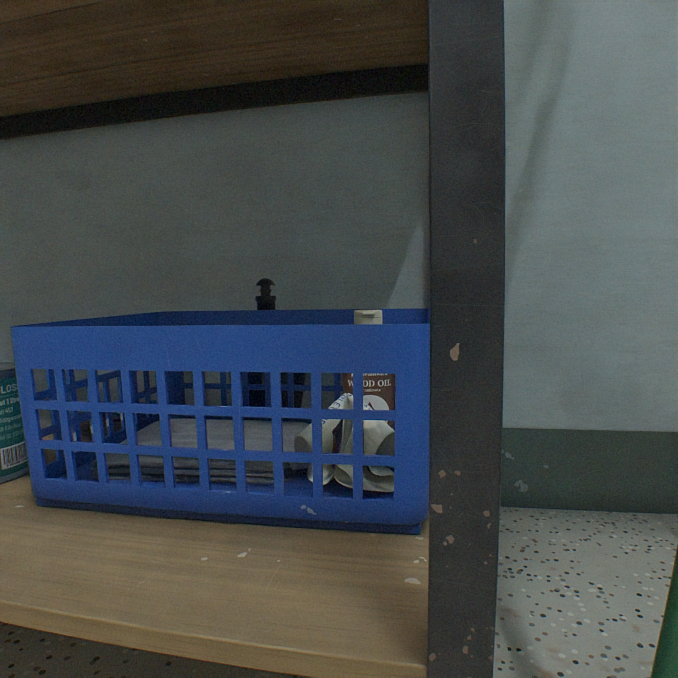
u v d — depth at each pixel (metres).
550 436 0.818
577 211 0.776
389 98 0.815
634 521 0.772
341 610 0.318
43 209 0.968
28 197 0.973
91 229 0.951
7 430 0.539
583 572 0.638
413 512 0.408
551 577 0.630
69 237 0.963
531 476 0.831
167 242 0.921
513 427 0.831
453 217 0.237
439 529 0.255
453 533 0.254
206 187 0.895
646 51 0.730
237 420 0.421
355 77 0.786
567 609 0.564
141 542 0.408
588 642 0.507
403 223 0.832
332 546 0.401
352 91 0.789
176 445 0.557
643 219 0.758
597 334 0.789
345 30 0.657
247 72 0.782
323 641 0.289
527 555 0.687
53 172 0.955
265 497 0.426
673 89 0.728
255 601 0.329
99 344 0.434
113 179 0.930
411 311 0.678
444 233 0.239
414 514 0.409
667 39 0.722
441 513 0.254
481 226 0.235
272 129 0.860
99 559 0.381
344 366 0.400
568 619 0.546
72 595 0.333
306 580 0.353
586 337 0.793
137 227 0.931
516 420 0.829
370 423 0.478
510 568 0.656
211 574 0.361
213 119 0.879
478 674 0.259
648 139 0.744
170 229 0.917
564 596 0.589
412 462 0.402
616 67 0.741
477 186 0.234
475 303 0.240
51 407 0.450
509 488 0.840
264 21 0.628
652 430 0.787
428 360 0.396
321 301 0.875
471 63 0.228
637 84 0.738
